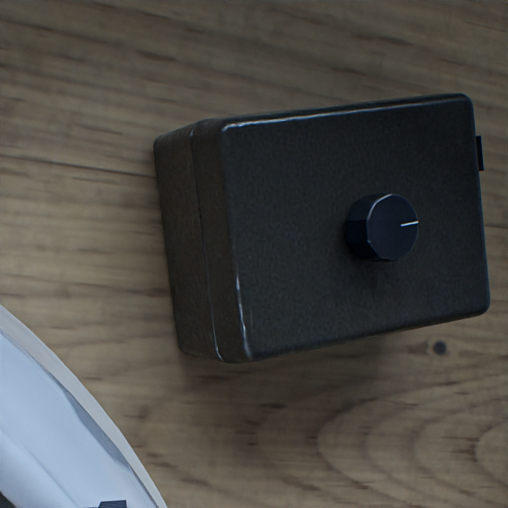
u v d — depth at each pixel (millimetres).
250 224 350
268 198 352
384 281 372
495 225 436
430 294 380
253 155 349
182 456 388
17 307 361
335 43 401
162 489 386
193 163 355
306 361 406
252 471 400
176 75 377
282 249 356
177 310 378
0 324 116
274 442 403
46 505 101
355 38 404
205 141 350
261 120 350
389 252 360
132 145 373
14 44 354
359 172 365
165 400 384
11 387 106
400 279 374
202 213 356
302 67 396
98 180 369
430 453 431
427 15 416
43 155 361
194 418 389
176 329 380
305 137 356
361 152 365
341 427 414
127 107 371
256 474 401
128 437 380
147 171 375
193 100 380
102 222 370
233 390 395
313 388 408
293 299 358
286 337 358
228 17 383
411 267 376
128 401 379
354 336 369
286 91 394
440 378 430
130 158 373
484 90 429
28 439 103
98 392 374
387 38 410
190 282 368
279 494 405
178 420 387
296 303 359
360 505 420
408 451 427
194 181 356
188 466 390
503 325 441
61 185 364
